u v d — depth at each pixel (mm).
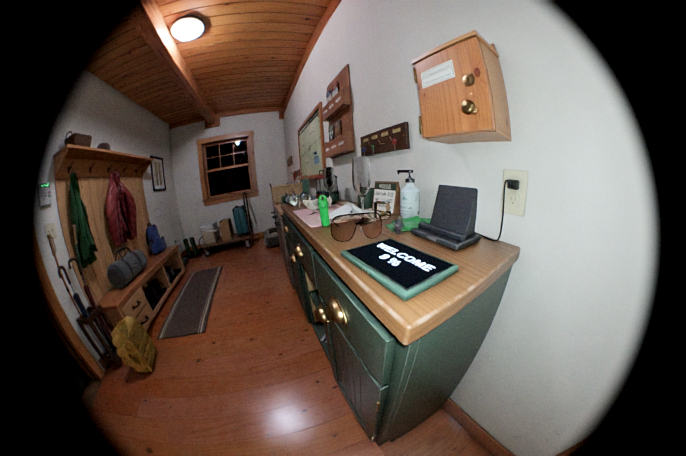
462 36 213
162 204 2196
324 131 1415
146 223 1691
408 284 250
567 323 223
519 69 210
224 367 913
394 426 388
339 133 1126
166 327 1131
